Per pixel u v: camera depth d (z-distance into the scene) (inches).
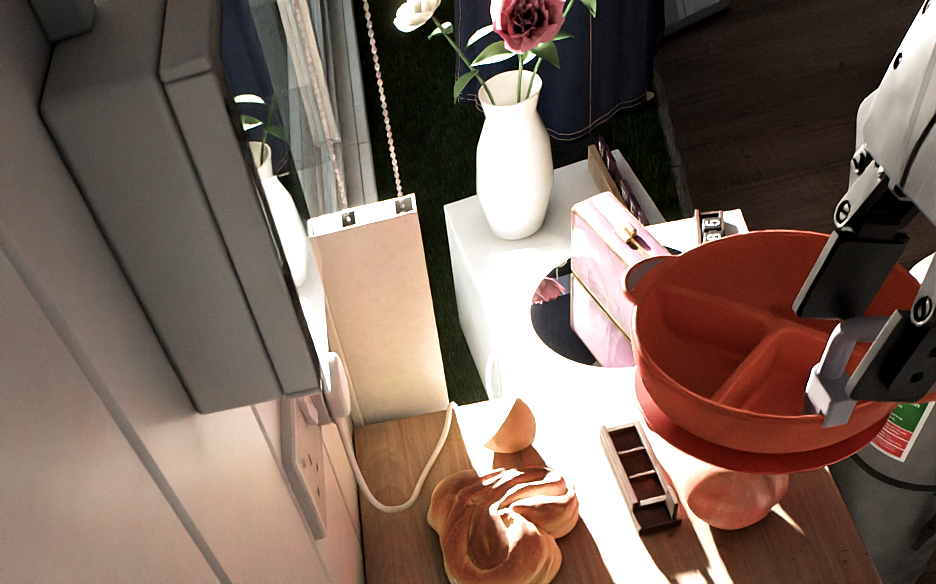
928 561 57.14
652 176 77.92
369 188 72.74
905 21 89.47
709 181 84.26
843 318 15.38
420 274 30.71
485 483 30.93
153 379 12.62
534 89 53.75
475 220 62.69
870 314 18.87
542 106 64.48
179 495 12.92
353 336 33.04
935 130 11.77
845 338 15.25
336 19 89.40
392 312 32.12
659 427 19.25
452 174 85.52
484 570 29.32
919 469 47.26
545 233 60.10
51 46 10.87
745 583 28.47
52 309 9.75
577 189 61.69
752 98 89.12
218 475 15.18
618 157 62.40
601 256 42.01
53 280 9.80
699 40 96.54
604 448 32.31
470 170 85.07
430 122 90.93
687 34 97.68
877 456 48.55
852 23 91.44
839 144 82.47
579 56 60.60
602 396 34.02
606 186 58.97
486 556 29.31
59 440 9.29
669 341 20.09
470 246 61.34
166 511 12.24
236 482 16.32
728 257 19.83
